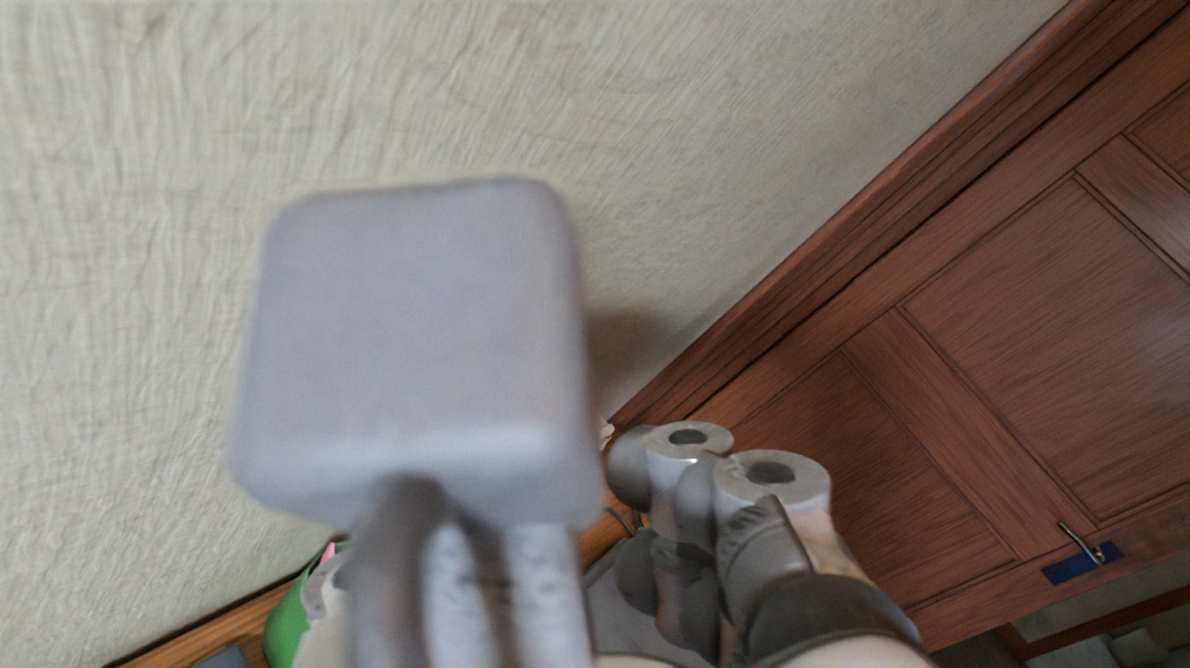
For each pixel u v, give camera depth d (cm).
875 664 7.5
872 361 164.5
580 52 22.5
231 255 20.1
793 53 33.3
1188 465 132.6
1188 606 390.4
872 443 168.9
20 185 14.3
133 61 13.6
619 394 88.8
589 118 26.4
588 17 21.3
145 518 31.2
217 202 18.1
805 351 174.2
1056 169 136.5
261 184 18.5
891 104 53.0
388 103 19.0
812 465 12.8
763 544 10.5
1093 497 142.9
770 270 82.0
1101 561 139.4
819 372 174.1
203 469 30.8
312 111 17.5
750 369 184.3
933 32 44.5
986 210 145.0
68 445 22.9
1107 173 131.8
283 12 14.7
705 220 47.6
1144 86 126.5
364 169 20.6
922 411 159.5
